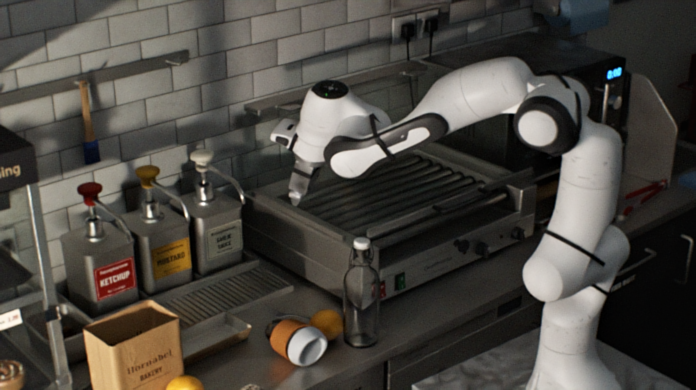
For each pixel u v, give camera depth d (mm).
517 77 1850
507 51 2947
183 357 2170
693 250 3036
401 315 2332
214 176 2647
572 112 1811
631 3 3604
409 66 2721
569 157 1858
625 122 3007
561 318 2007
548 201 2882
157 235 2307
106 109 2370
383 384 2292
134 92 2400
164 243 2332
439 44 3015
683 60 3976
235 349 2206
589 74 2814
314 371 2130
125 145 2436
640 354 3049
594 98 2870
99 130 2375
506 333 2513
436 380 2186
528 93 1889
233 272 2468
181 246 2366
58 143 2315
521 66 1863
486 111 1897
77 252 2227
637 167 3025
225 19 2497
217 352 2195
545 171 2833
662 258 2918
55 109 2281
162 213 2370
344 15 2737
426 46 2983
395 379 2285
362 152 1971
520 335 2558
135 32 2343
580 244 1898
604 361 2242
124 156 2447
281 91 2696
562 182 1896
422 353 2315
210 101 2554
